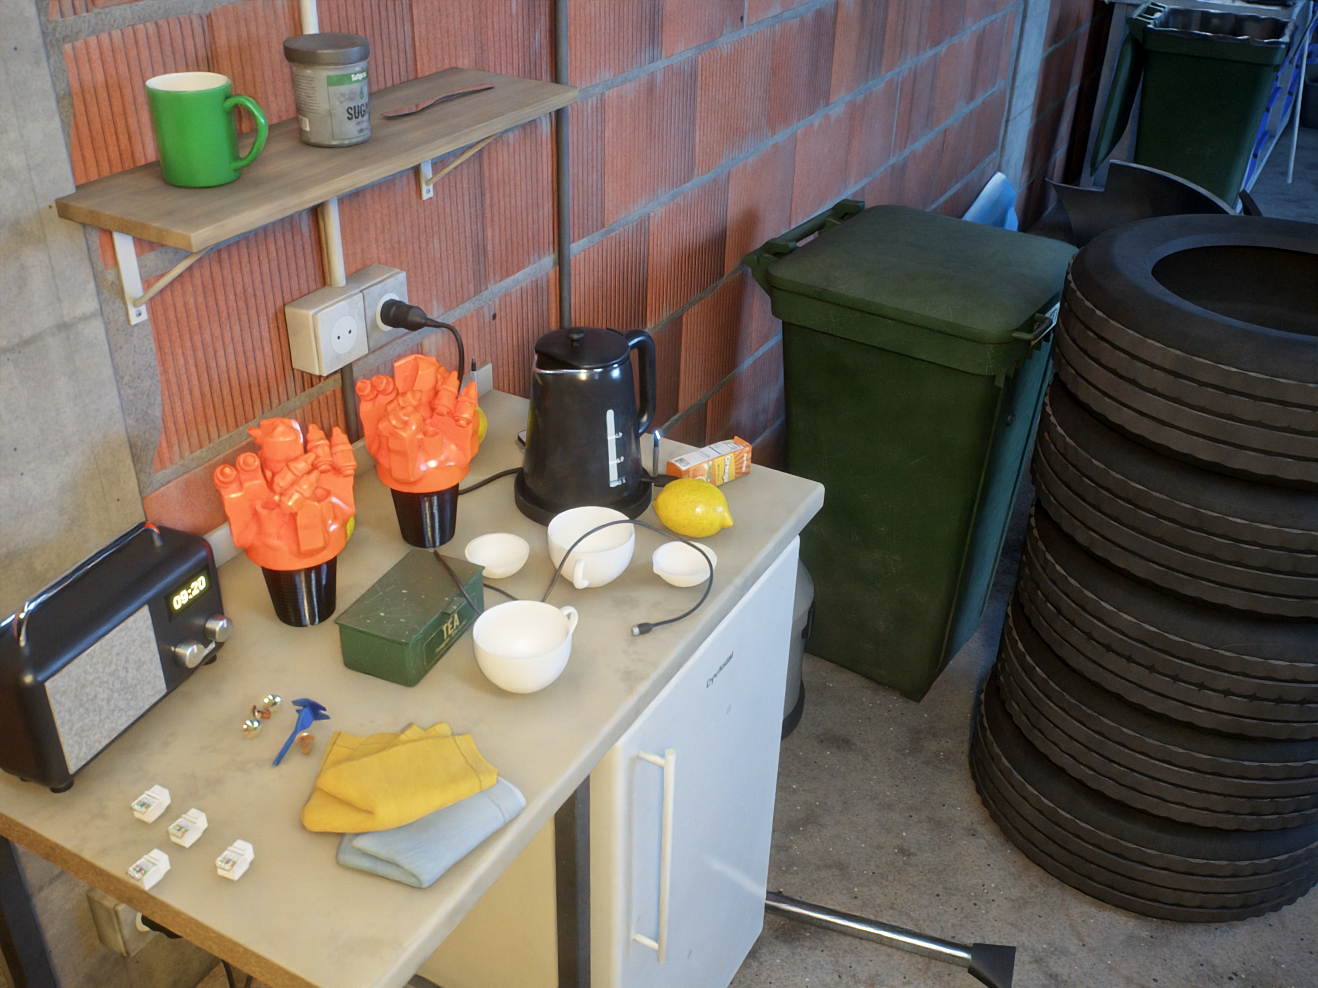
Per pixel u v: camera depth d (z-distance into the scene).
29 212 1.219
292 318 1.582
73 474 1.347
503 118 1.538
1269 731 1.955
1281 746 2.021
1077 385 1.973
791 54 2.721
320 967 1.059
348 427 1.741
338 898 1.121
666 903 1.529
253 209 1.228
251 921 1.097
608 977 1.583
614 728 1.335
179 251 1.417
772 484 1.748
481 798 1.197
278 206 1.253
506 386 2.085
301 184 1.296
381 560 1.568
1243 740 2.025
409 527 1.573
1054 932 2.218
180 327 1.451
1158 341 1.806
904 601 2.592
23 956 1.394
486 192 1.903
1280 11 4.859
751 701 1.751
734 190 2.656
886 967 2.146
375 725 1.313
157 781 1.237
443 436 1.523
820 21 2.810
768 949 2.172
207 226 1.185
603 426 1.586
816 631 2.771
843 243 2.447
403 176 1.720
